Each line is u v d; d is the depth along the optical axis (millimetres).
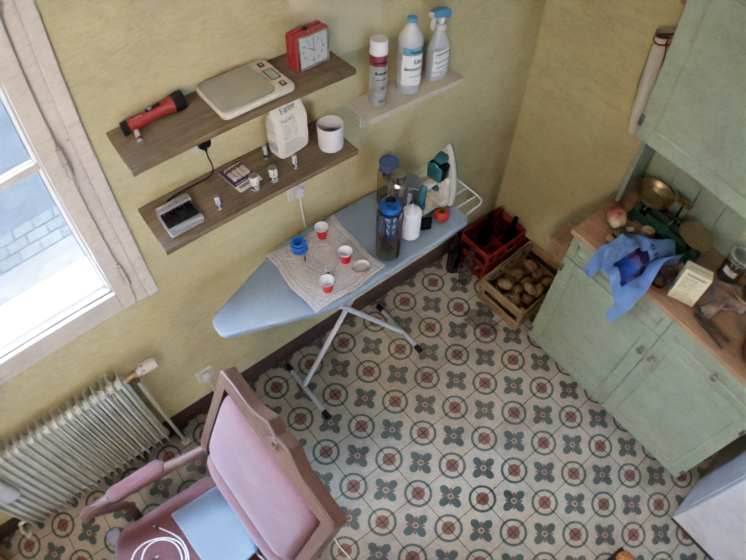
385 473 2324
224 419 1501
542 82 2314
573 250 2083
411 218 1872
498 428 2453
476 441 2415
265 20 1336
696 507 1930
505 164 2798
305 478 1315
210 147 1508
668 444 2148
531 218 2860
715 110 1436
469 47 1952
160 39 1182
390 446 2399
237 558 1689
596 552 2099
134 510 1786
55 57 1035
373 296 2819
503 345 2714
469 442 2413
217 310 2037
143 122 1233
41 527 2088
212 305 1997
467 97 2167
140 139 1207
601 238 1991
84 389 1810
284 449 1335
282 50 1440
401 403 2524
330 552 2115
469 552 2118
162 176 1462
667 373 1969
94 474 1998
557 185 2577
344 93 1711
